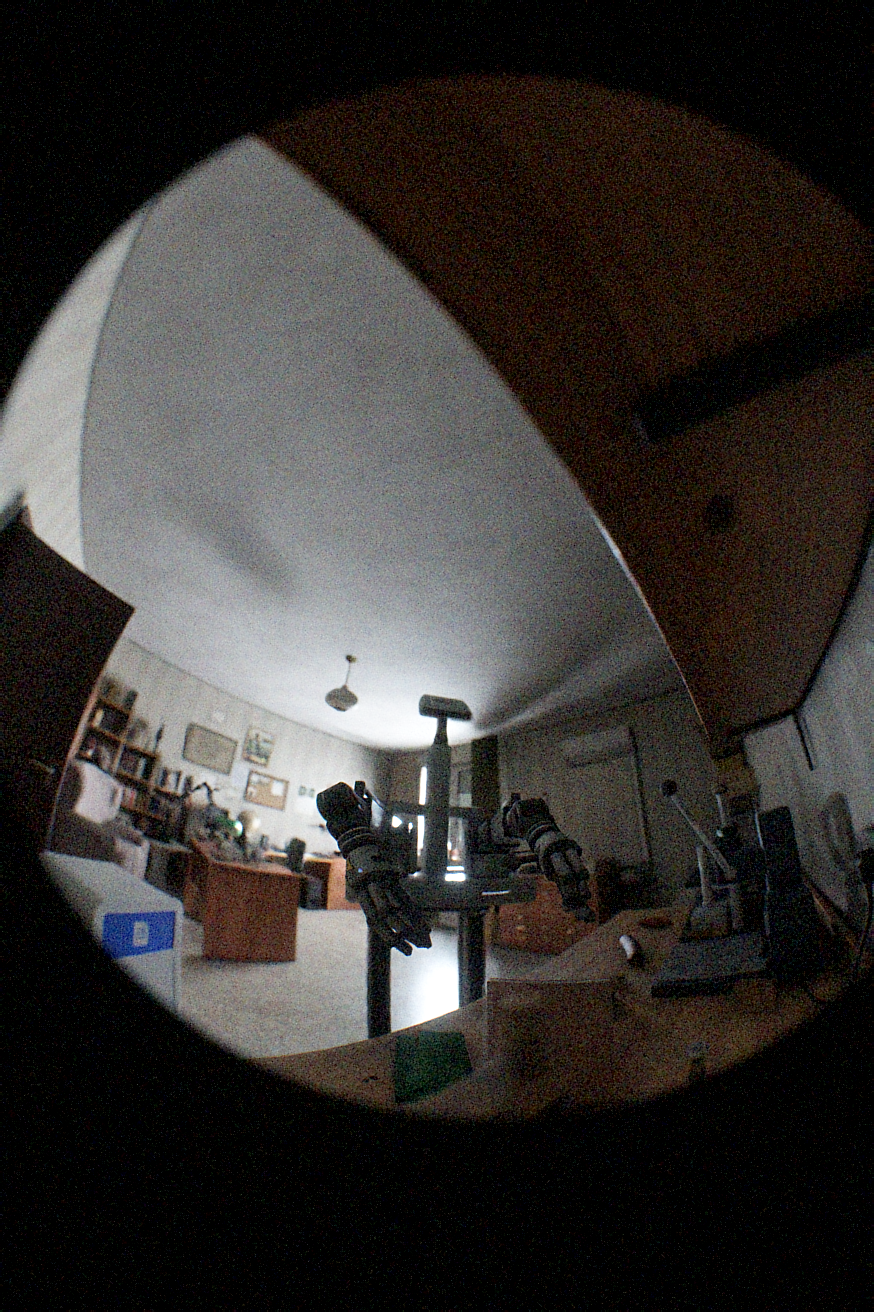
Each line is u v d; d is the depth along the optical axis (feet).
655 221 0.214
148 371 2.721
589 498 0.542
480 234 0.245
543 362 0.372
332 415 3.900
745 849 1.526
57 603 2.762
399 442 4.311
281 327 2.856
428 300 2.877
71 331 1.363
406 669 9.478
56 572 2.809
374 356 3.349
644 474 0.500
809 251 0.181
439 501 5.124
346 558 6.021
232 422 3.716
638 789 9.956
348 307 2.829
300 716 13.565
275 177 1.372
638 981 1.239
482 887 2.662
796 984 0.585
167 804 7.425
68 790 3.677
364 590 6.747
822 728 1.305
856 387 0.309
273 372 3.290
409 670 9.525
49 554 2.707
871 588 0.635
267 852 8.645
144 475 4.035
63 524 3.691
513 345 0.355
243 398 3.476
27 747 1.668
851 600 0.776
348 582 6.545
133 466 3.836
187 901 4.833
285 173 1.370
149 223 1.136
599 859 9.370
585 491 0.531
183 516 4.892
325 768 14.474
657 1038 0.616
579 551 5.983
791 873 1.161
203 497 4.641
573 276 0.283
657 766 10.127
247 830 9.132
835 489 0.475
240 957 3.570
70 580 3.048
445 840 3.263
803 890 0.951
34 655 2.201
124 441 3.423
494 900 2.603
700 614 0.807
